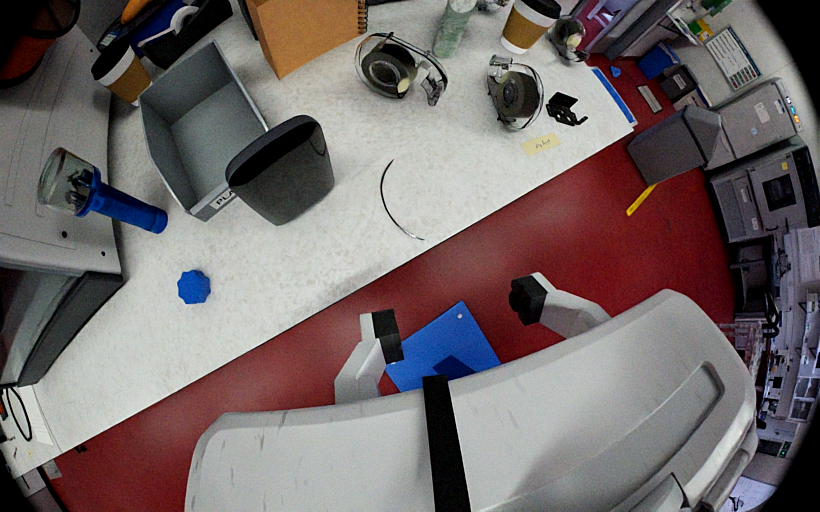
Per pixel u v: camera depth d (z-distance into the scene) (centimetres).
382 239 24.6
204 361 20.9
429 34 28.8
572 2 77.7
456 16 21.1
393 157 25.7
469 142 27.0
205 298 21.5
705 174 182.1
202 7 20.1
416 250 24.9
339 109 25.6
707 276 156.9
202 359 20.9
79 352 17.3
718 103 126.5
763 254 113.5
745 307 159.6
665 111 178.1
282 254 23.3
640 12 94.9
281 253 23.3
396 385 108.3
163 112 19.9
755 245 140.5
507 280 121.4
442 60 28.3
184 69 17.5
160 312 20.7
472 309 117.6
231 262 22.5
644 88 174.1
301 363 105.5
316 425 6.1
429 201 25.6
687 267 149.3
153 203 21.7
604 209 136.4
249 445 5.5
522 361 7.1
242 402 99.1
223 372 99.7
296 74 25.5
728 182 136.8
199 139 22.8
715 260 164.5
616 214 137.8
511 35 27.3
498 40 30.5
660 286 139.3
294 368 104.8
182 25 20.4
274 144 12.6
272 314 22.5
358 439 5.8
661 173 129.2
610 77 162.4
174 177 18.8
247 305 22.3
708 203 173.8
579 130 30.1
